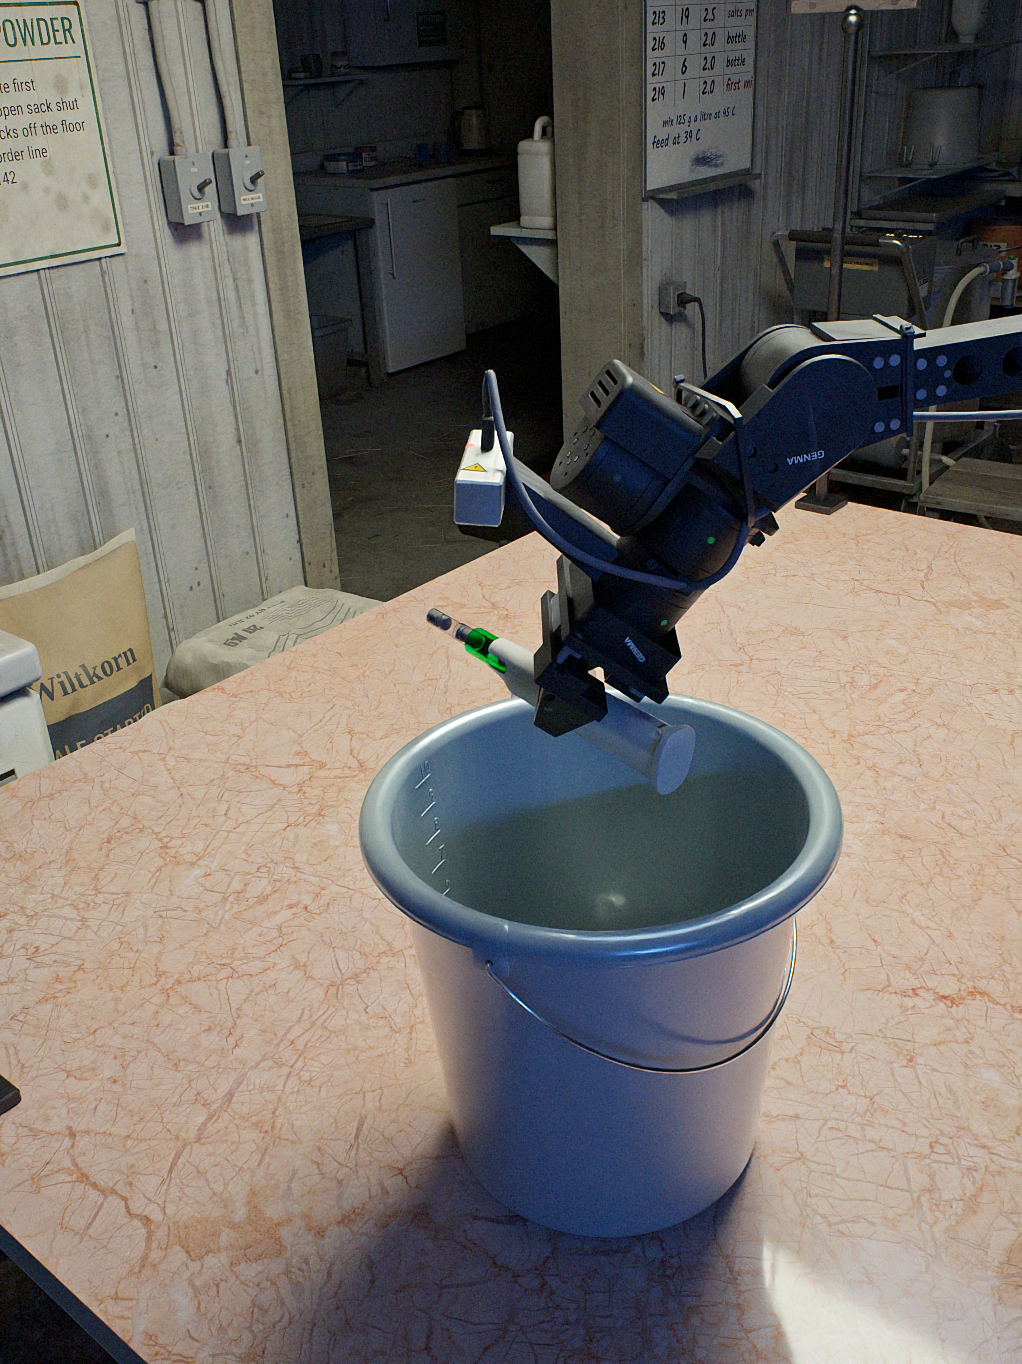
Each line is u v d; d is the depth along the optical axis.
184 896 1.163
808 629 1.596
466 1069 0.781
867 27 4.066
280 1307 0.785
